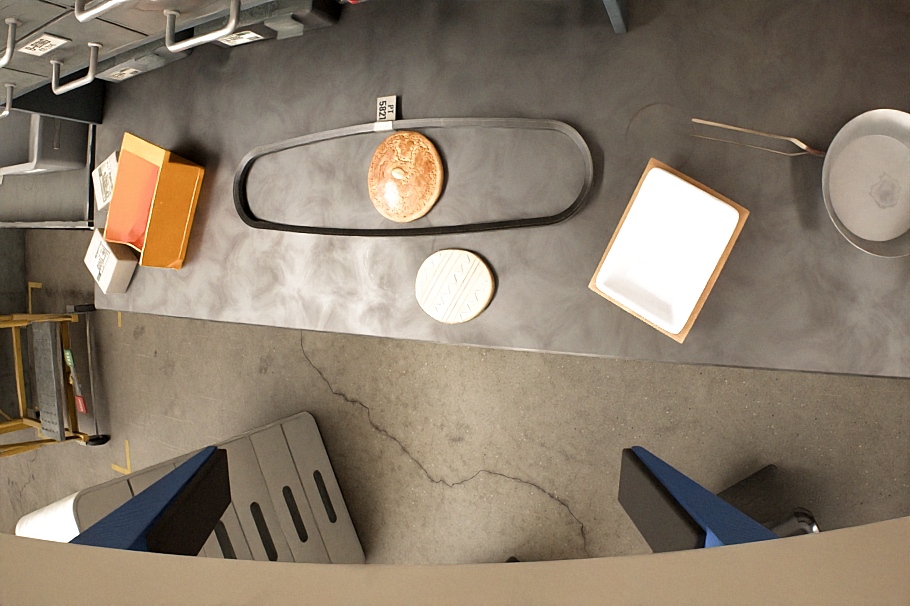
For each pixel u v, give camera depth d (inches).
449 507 64.58
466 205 23.34
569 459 58.24
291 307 27.55
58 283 97.56
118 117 32.99
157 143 31.34
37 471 107.60
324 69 25.92
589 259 21.36
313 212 26.63
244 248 28.67
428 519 65.87
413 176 23.67
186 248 30.62
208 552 50.53
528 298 22.48
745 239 18.91
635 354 20.85
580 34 20.85
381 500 68.51
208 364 79.88
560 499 58.90
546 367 58.71
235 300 29.17
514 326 22.80
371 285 25.51
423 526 66.23
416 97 23.98
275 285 27.91
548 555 59.82
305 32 26.28
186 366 82.06
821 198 17.67
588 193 20.78
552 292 22.06
